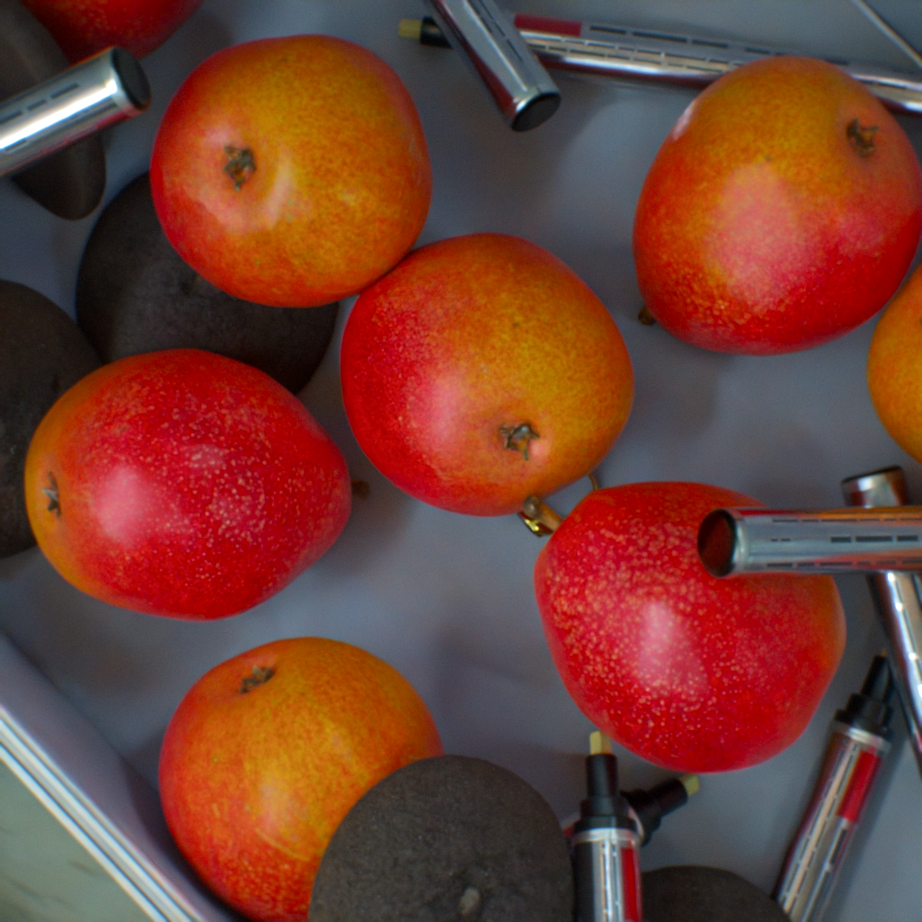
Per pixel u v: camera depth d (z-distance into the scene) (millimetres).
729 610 596
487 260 622
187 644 674
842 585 671
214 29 698
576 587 608
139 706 672
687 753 611
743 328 631
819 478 675
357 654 618
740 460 677
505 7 697
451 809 594
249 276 621
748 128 617
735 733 606
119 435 612
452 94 694
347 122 607
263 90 607
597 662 607
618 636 602
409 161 619
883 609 645
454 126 692
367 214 610
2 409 656
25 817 677
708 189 619
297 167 602
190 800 605
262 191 606
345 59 618
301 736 594
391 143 614
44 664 675
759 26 694
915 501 674
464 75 694
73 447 617
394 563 675
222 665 625
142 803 643
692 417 679
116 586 622
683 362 681
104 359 677
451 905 590
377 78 622
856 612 670
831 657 616
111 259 677
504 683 670
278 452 622
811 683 611
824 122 615
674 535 606
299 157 602
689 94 682
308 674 605
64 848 675
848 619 669
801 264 617
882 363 632
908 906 658
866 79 674
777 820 662
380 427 623
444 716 669
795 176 612
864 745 649
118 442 611
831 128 616
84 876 674
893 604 643
